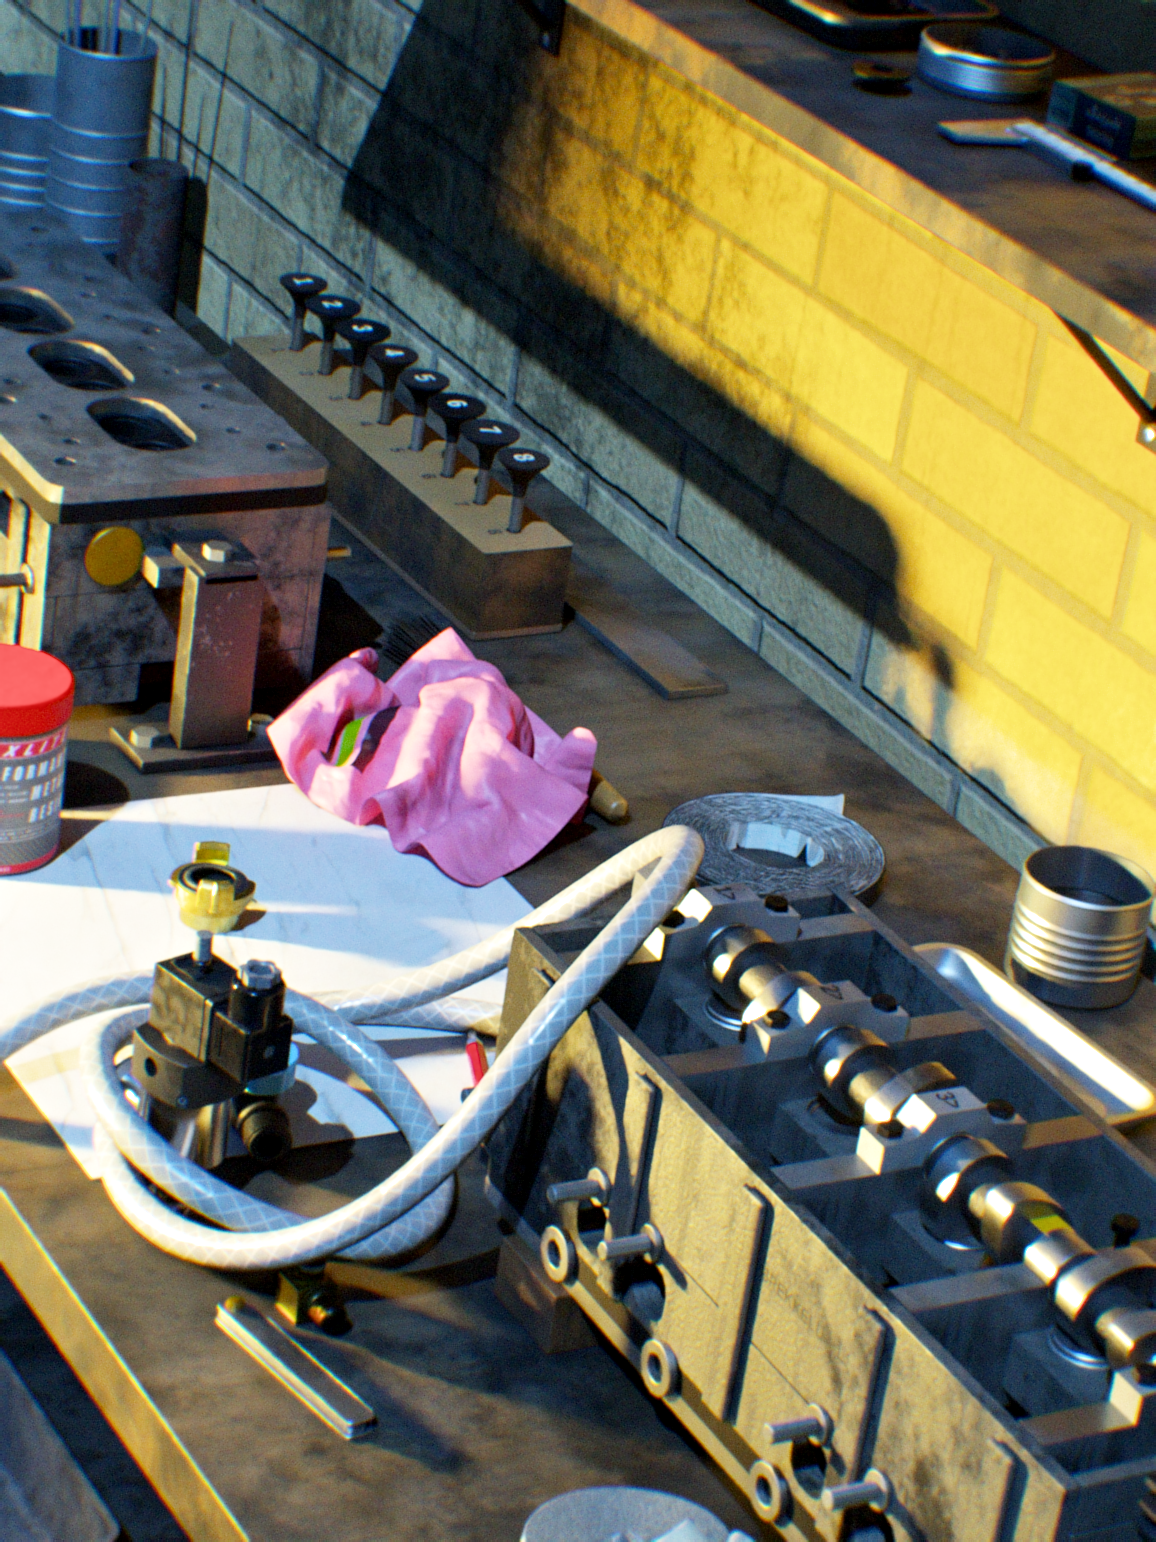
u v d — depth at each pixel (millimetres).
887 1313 1525
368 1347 1739
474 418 2454
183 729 2202
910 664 2355
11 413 2248
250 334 3089
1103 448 2174
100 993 1874
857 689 2407
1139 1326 1504
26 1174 1824
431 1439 1686
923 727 2350
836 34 2089
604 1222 1758
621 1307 1705
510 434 2430
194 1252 1754
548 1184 1751
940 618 2324
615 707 2352
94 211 2993
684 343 2539
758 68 2043
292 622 2271
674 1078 1658
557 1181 1743
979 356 2265
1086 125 2004
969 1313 1542
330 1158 1872
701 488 2538
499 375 2752
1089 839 2220
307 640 2281
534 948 1742
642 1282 1697
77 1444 2694
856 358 2372
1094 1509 1448
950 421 2296
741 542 2503
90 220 2995
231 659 2197
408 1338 1750
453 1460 1675
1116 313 1787
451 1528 1633
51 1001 1868
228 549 2182
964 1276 1553
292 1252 1722
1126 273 1828
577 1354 1757
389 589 2458
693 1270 1649
